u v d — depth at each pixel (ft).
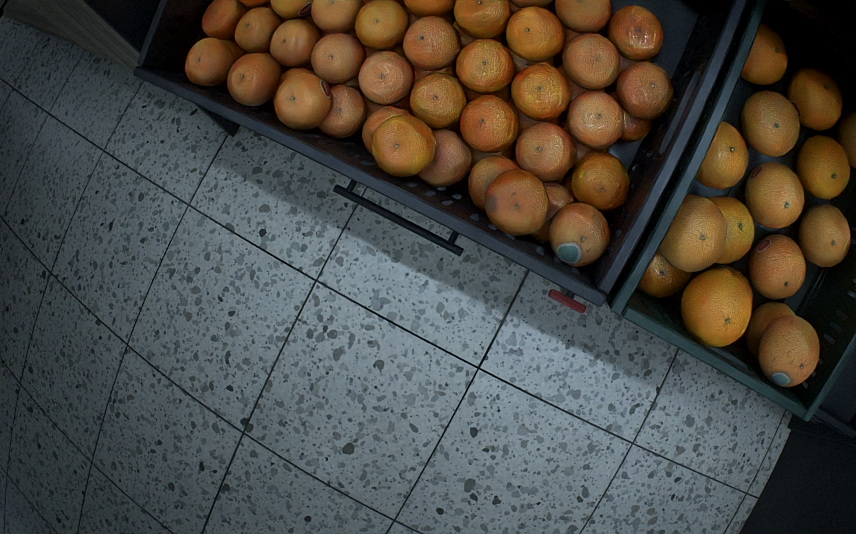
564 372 2.564
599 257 1.538
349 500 2.494
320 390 2.566
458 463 2.515
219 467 2.514
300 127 1.593
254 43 1.669
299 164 2.708
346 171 1.483
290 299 2.623
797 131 1.413
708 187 1.751
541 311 2.602
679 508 2.458
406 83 1.636
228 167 2.714
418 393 2.560
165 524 2.464
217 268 2.646
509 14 1.515
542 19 1.447
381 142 1.509
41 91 2.844
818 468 2.032
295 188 2.692
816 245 1.503
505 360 2.576
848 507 1.611
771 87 1.585
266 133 1.503
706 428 2.512
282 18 1.755
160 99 2.783
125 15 1.416
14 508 2.436
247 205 2.685
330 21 1.597
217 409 2.555
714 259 1.450
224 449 2.527
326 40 1.618
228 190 2.698
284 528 2.472
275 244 2.657
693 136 1.467
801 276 1.511
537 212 1.470
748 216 1.536
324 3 1.578
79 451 2.515
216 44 1.576
